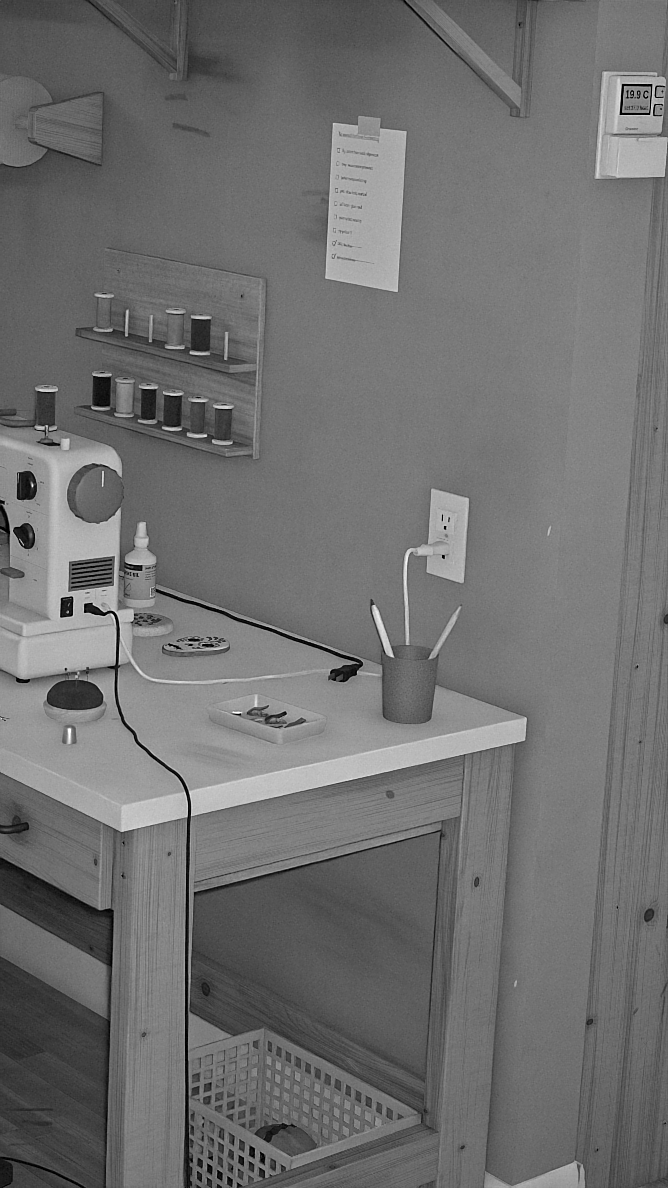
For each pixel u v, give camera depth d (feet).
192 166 11.627
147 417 11.894
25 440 10.426
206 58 11.448
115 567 10.477
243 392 11.475
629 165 9.692
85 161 12.285
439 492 10.561
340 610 11.189
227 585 11.814
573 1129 10.966
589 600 10.267
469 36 10.111
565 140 9.770
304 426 11.226
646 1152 11.441
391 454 10.793
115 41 11.972
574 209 9.778
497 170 10.081
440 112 10.296
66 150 12.017
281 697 10.370
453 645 10.635
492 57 10.024
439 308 10.445
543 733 10.275
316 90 10.881
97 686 10.392
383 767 9.775
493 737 10.159
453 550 10.530
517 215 10.024
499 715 10.273
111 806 8.987
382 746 9.778
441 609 10.666
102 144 12.157
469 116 10.167
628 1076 11.226
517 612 10.306
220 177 11.475
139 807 8.990
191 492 11.944
